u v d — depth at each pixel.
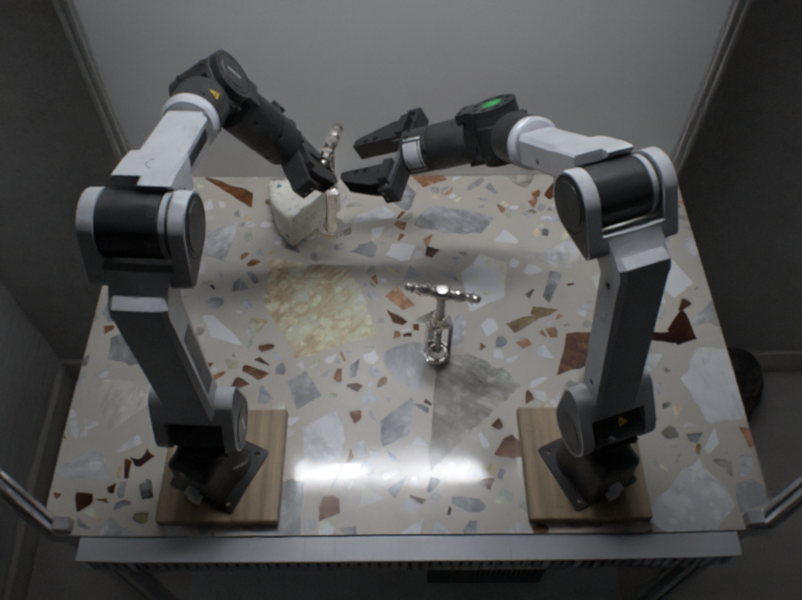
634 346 0.734
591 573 1.553
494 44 1.038
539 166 0.768
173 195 0.622
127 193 0.628
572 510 0.910
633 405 0.811
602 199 0.650
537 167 0.774
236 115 0.849
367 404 1.010
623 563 0.923
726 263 1.683
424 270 1.138
